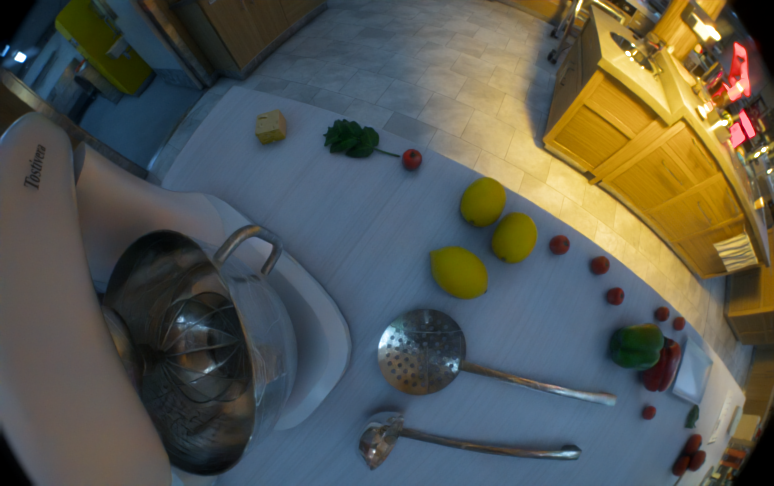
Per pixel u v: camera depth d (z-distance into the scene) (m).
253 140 0.397
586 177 1.300
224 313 0.283
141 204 0.204
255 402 0.125
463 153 1.374
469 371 0.287
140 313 0.197
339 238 0.345
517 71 1.526
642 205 1.067
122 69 1.456
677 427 0.196
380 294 0.325
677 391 0.216
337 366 0.276
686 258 1.000
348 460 0.274
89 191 0.131
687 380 0.221
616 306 0.293
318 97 1.542
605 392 0.260
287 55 1.703
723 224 0.544
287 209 0.360
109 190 0.157
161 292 0.222
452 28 1.680
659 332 0.208
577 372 0.278
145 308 0.204
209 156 0.399
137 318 0.193
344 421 0.289
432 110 1.457
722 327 0.850
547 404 0.272
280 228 0.354
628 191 1.082
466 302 0.316
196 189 0.384
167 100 1.772
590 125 0.948
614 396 0.236
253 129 0.403
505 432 0.269
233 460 0.132
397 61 1.586
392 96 1.501
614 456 0.223
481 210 0.289
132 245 0.157
